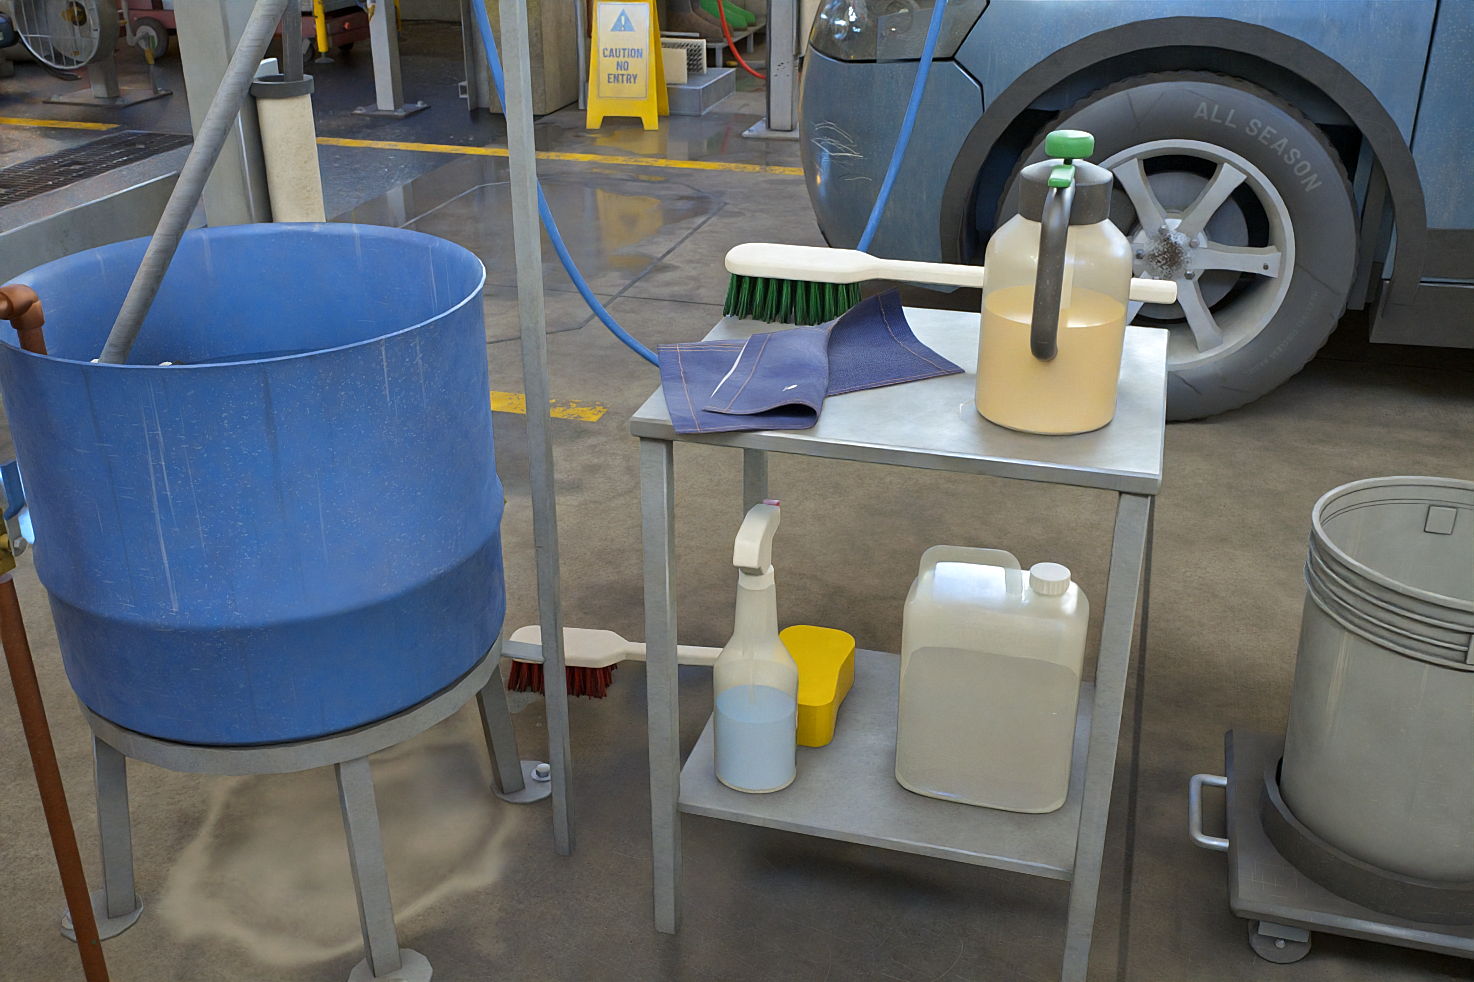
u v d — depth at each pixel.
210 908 1.660
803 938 1.616
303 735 1.425
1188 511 2.595
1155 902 1.670
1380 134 2.587
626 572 2.388
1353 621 1.441
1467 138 2.569
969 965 1.579
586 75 6.251
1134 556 1.283
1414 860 1.488
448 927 1.632
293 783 1.872
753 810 1.541
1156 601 2.301
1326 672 1.494
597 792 1.855
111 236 2.140
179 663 1.378
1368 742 1.466
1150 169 3.025
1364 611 1.425
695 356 1.465
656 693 1.488
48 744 1.397
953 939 1.615
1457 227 2.645
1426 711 1.414
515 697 2.052
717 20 7.066
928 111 2.853
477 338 1.465
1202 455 2.818
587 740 1.959
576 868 1.723
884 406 1.381
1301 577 2.373
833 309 1.647
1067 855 1.475
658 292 3.761
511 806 1.829
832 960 1.586
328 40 6.918
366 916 1.529
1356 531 1.611
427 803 1.835
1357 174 2.763
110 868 1.614
